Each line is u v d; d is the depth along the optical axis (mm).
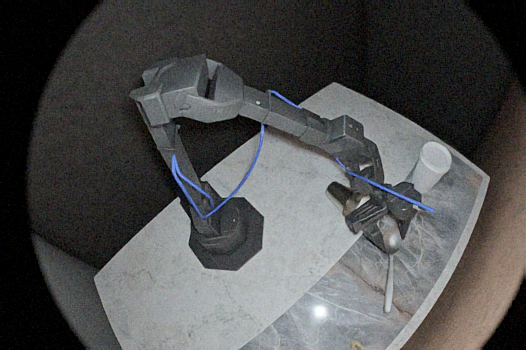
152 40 631
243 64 1008
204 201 422
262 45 1005
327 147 349
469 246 534
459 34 879
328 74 1512
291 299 468
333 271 489
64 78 441
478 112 1132
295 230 561
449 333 298
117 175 843
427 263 454
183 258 552
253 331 434
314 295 465
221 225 503
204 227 428
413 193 314
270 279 500
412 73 1414
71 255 775
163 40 664
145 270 540
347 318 423
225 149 1271
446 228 490
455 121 1360
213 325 447
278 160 689
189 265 540
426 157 472
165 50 698
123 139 783
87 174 713
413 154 636
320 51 1309
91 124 630
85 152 663
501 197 462
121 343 408
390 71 1566
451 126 1421
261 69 1103
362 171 402
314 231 553
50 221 616
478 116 1151
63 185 628
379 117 740
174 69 227
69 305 527
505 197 430
